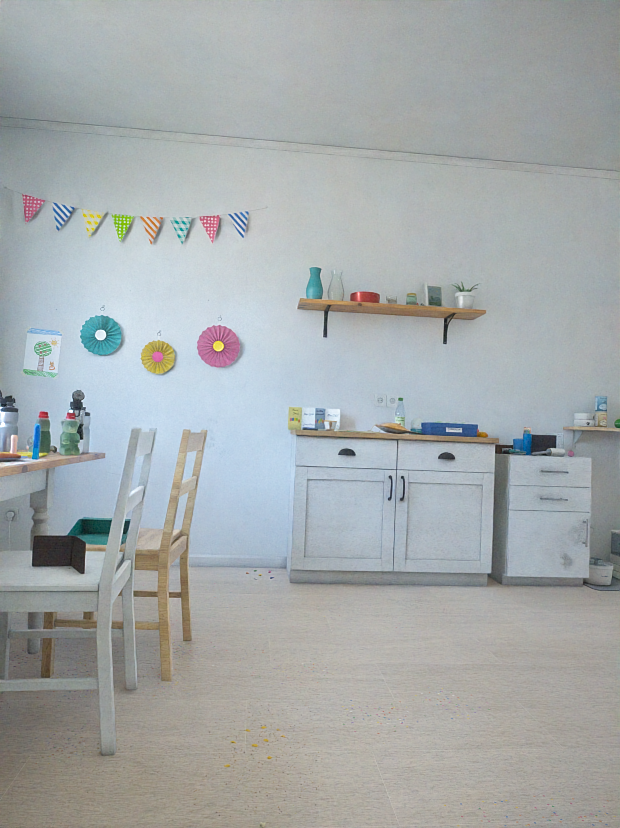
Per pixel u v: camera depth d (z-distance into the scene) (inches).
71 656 85.31
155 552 78.57
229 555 144.84
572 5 97.86
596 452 154.95
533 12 99.82
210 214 146.99
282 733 66.01
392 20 103.15
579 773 60.47
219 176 147.47
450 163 153.04
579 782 58.86
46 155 143.57
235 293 147.04
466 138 142.54
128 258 144.76
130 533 75.63
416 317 151.31
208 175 147.22
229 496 145.50
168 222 145.94
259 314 147.47
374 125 138.32
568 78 117.47
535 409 153.68
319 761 60.69
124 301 144.38
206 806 52.71
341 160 150.58
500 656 92.35
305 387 148.06
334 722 69.02
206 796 54.14
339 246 149.90
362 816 52.22
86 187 144.27
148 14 104.19
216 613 107.98
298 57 114.40
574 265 155.82
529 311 154.27
